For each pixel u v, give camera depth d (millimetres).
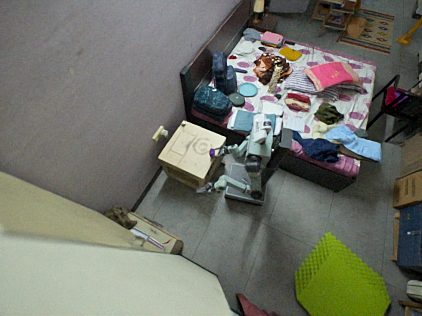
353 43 3830
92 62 1114
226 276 2057
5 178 778
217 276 1973
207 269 2032
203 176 1986
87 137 1298
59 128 1095
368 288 1943
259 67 2714
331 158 2068
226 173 2598
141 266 602
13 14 740
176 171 2208
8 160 927
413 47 3767
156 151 2283
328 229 2260
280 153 1451
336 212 2348
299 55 2884
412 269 1932
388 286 1997
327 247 2137
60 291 236
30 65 856
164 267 812
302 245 2186
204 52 2215
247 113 2338
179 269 999
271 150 1522
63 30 917
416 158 2363
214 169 2368
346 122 2350
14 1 726
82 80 1104
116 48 1221
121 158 1729
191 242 2214
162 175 2594
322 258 2080
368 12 4335
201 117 2510
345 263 2047
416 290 1856
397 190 2403
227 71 2452
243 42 3012
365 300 1898
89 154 1373
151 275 560
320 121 2361
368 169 2600
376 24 4120
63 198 1233
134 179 2083
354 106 2462
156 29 1470
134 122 1691
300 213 2348
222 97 2236
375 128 2903
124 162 1795
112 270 417
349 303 1889
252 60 2883
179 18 1664
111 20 1114
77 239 501
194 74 2192
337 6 3534
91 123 1282
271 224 2294
